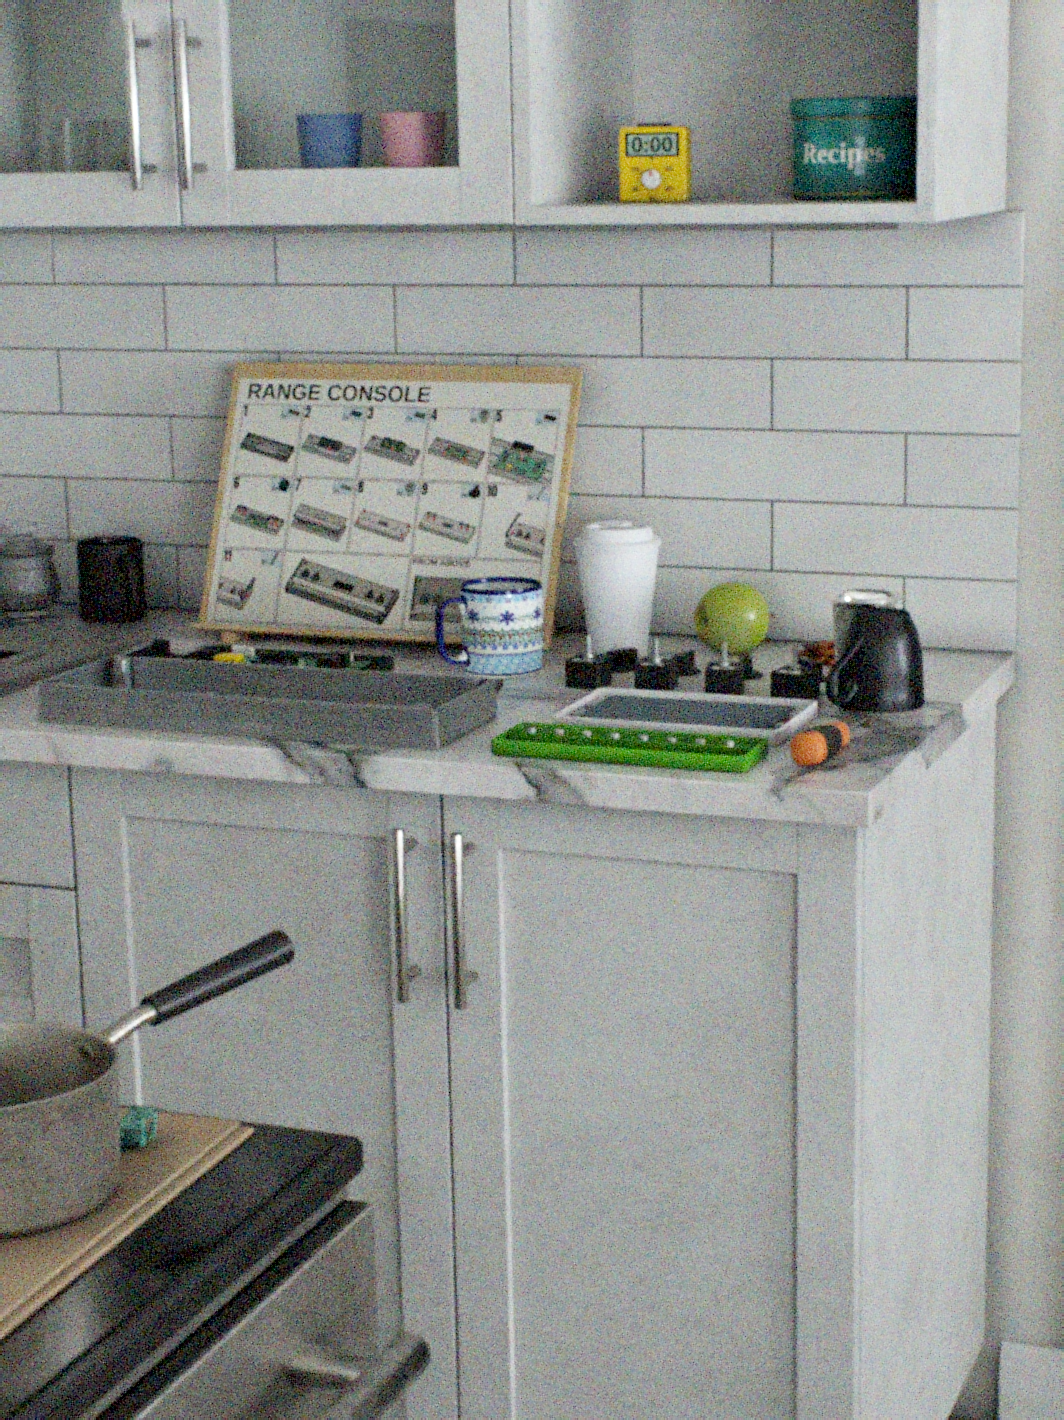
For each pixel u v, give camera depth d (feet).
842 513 9.539
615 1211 8.284
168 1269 4.448
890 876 8.092
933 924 8.718
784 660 9.397
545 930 8.168
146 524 10.609
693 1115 8.114
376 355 10.083
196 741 8.318
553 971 8.187
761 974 7.932
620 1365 8.394
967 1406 10.107
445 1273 8.527
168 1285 4.401
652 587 9.454
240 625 9.924
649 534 9.407
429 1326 8.592
